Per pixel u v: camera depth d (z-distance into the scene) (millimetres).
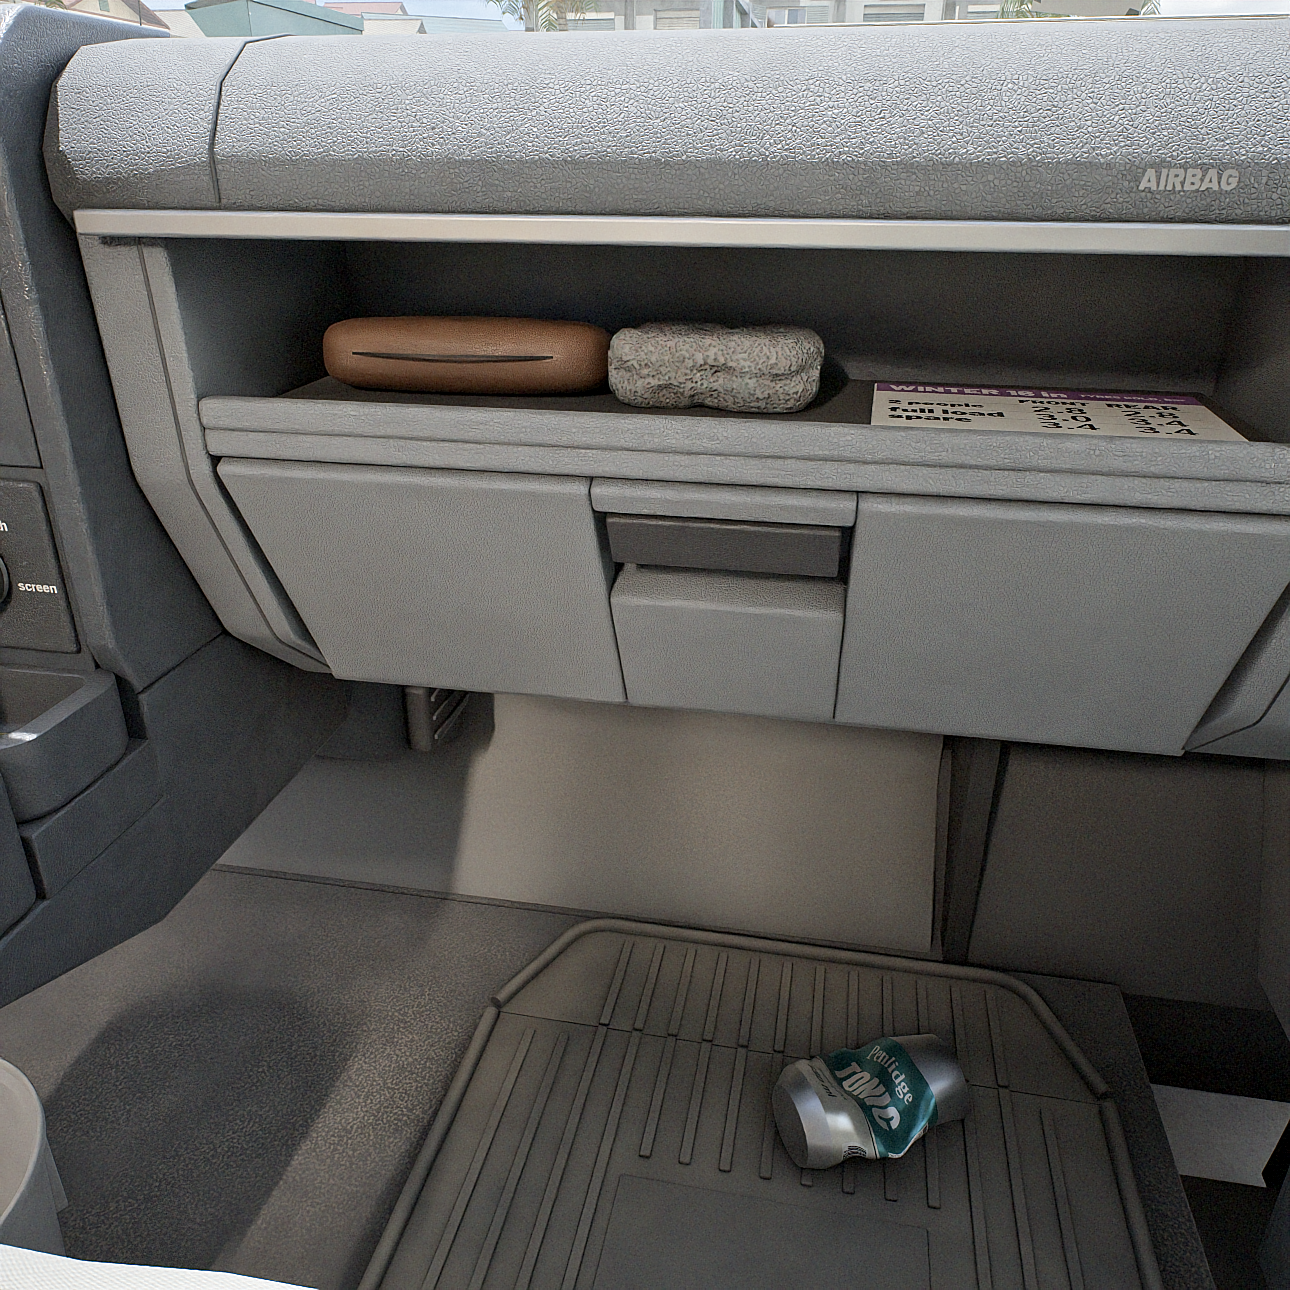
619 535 449
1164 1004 870
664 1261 606
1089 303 515
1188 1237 628
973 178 347
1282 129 329
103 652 474
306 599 529
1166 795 864
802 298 538
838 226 359
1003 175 345
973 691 500
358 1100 718
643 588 489
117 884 486
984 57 352
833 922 868
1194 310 508
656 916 891
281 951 853
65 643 474
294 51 398
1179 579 416
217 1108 711
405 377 489
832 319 540
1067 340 524
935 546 423
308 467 453
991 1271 603
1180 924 847
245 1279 231
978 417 454
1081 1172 663
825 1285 593
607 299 557
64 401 428
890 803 889
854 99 352
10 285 407
